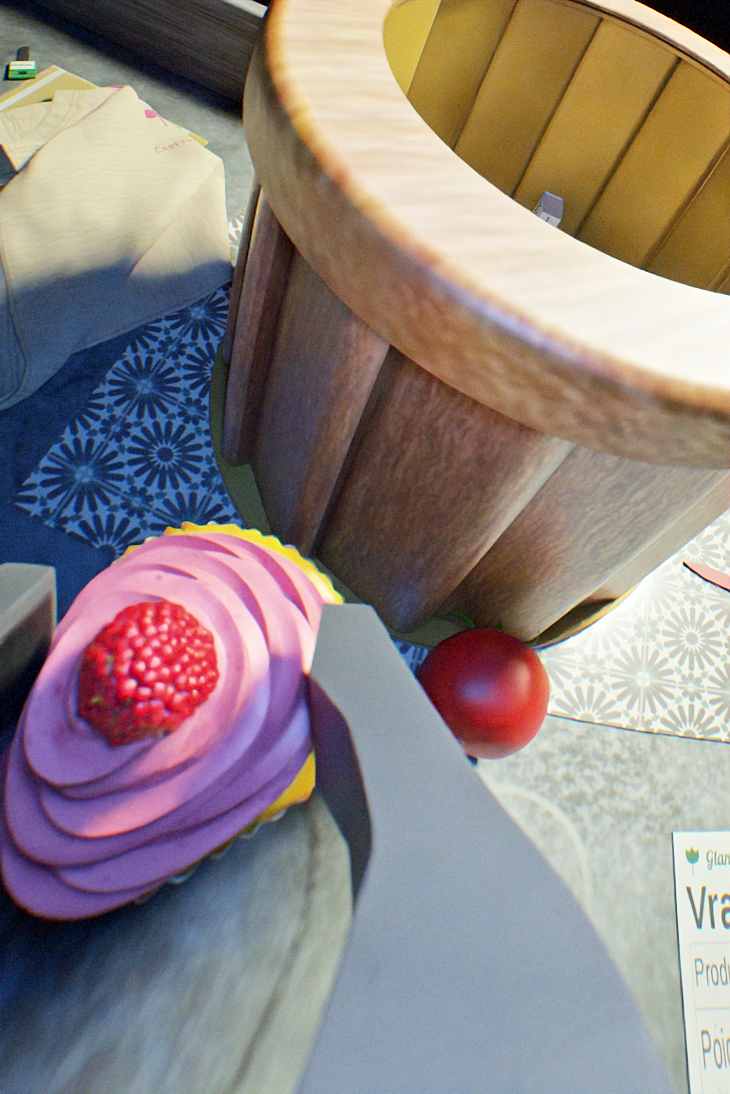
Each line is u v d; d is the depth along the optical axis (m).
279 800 0.092
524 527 0.229
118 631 0.073
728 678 0.328
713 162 0.388
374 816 0.058
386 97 0.196
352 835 0.070
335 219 0.160
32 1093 0.154
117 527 0.250
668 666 0.322
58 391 0.282
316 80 0.187
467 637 0.246
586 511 0.219
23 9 0.476
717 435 0.167
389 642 0.093
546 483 0.212
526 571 0.248
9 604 0.079
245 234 0.286
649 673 0.315
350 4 0.232
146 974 0.166
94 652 0.070
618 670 0.310
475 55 0.356
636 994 0.201
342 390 0.196
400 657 0.090
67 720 0.072
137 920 0.171
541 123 0.407
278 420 0.250
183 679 0.072
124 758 0.069
